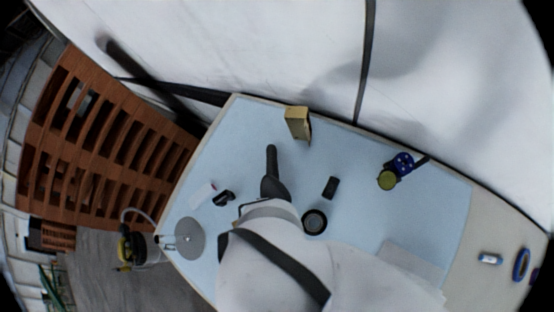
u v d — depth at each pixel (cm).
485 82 8.9
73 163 60.4
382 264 6.9
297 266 8.5
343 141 38.7
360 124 40.3
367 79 26.3
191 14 29.2
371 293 5.1
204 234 40.7
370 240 28.6
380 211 30.1
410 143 33.3
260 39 30.6
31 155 39.4
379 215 29.9
